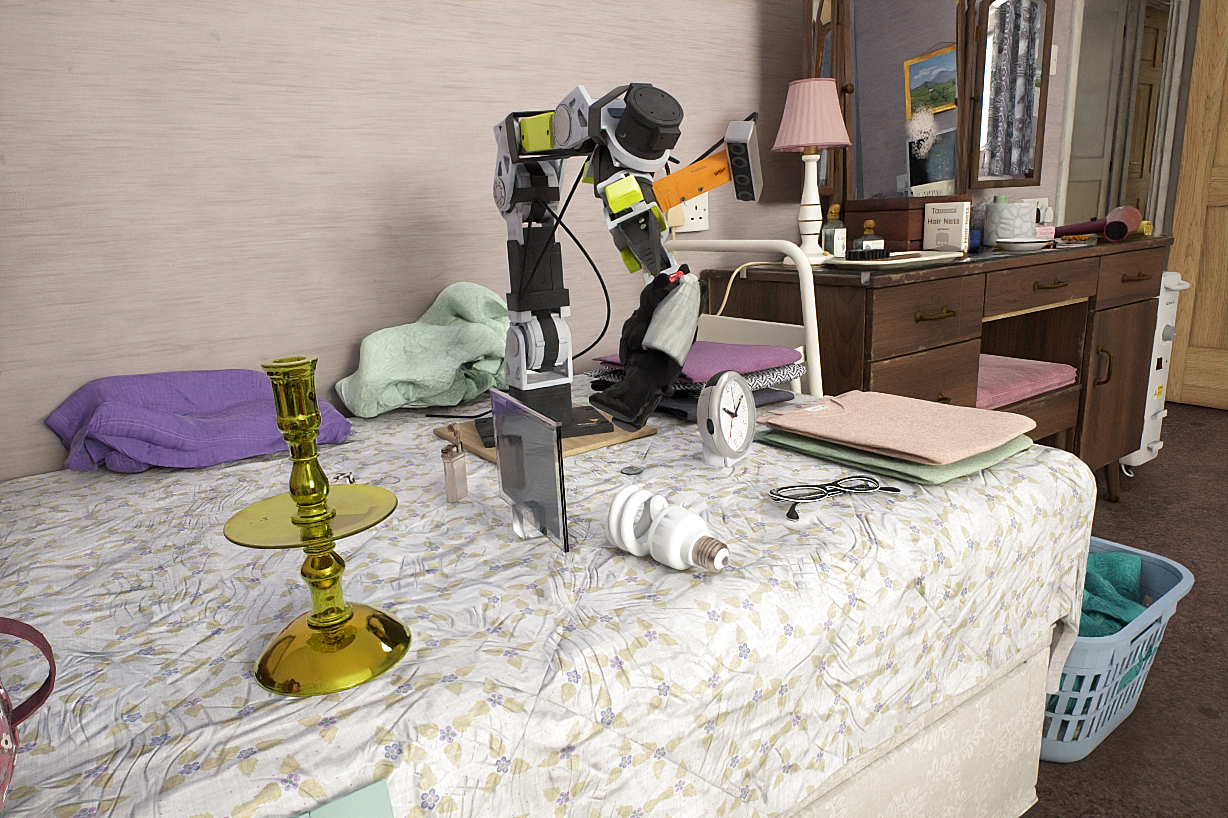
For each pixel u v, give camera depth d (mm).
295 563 723
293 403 507
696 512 793
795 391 1328
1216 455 2493
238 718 497
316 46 1192
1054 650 987
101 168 1067
